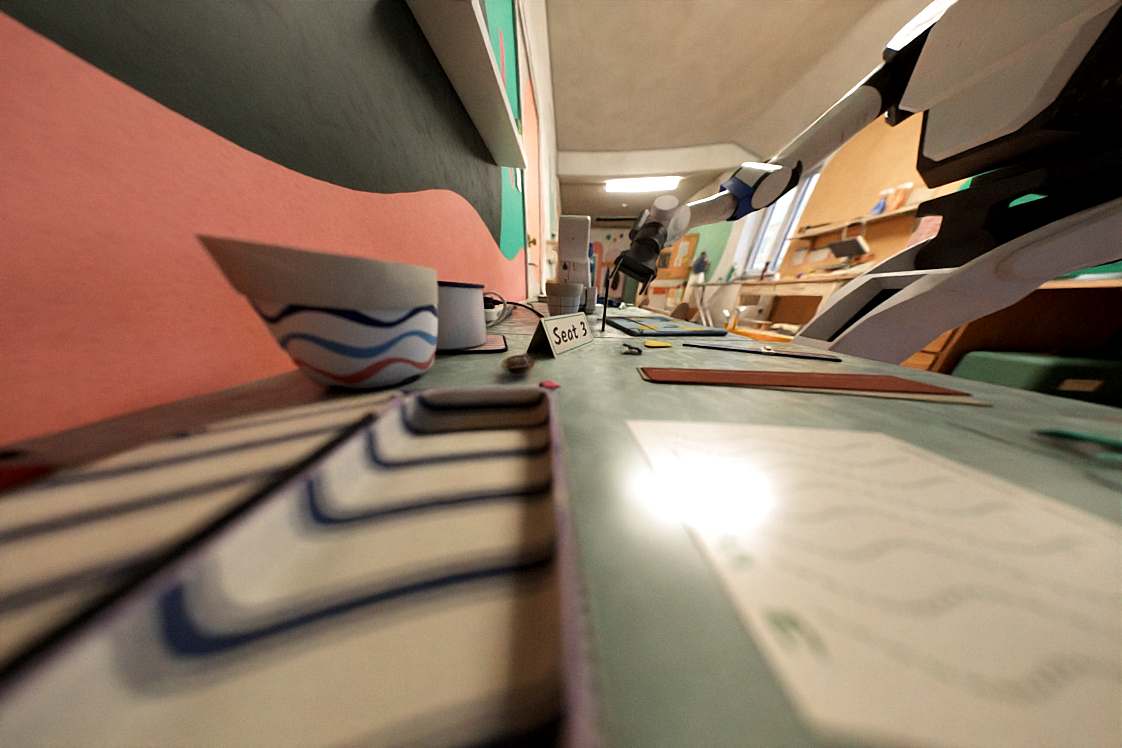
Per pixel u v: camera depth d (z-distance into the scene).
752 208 0.775
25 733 0.060
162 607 0.069
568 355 0.323
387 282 0.177
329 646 0.071
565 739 0.056
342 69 0.399
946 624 0.088
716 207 0.774
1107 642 0.093
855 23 3.135
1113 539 0.126
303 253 0.157
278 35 0.333
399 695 0.064
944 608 0.092
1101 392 1.934
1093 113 0.506
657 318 0.657
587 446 0.140
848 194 3.429
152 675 0.070
